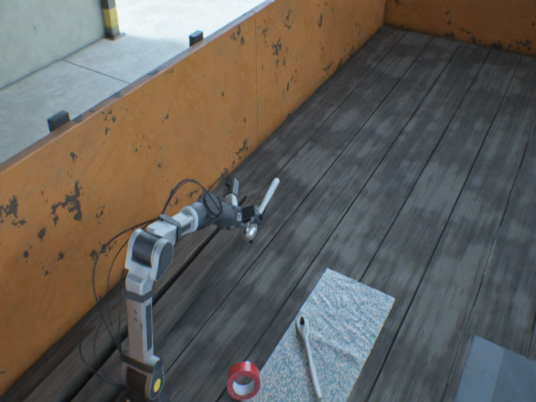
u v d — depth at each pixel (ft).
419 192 7.239
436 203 7.052
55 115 4.987
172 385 5.022
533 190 7.237
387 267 6.166
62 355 5.296
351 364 5.168
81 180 5.203
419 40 11.224
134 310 4.071
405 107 9.039
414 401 4.863
